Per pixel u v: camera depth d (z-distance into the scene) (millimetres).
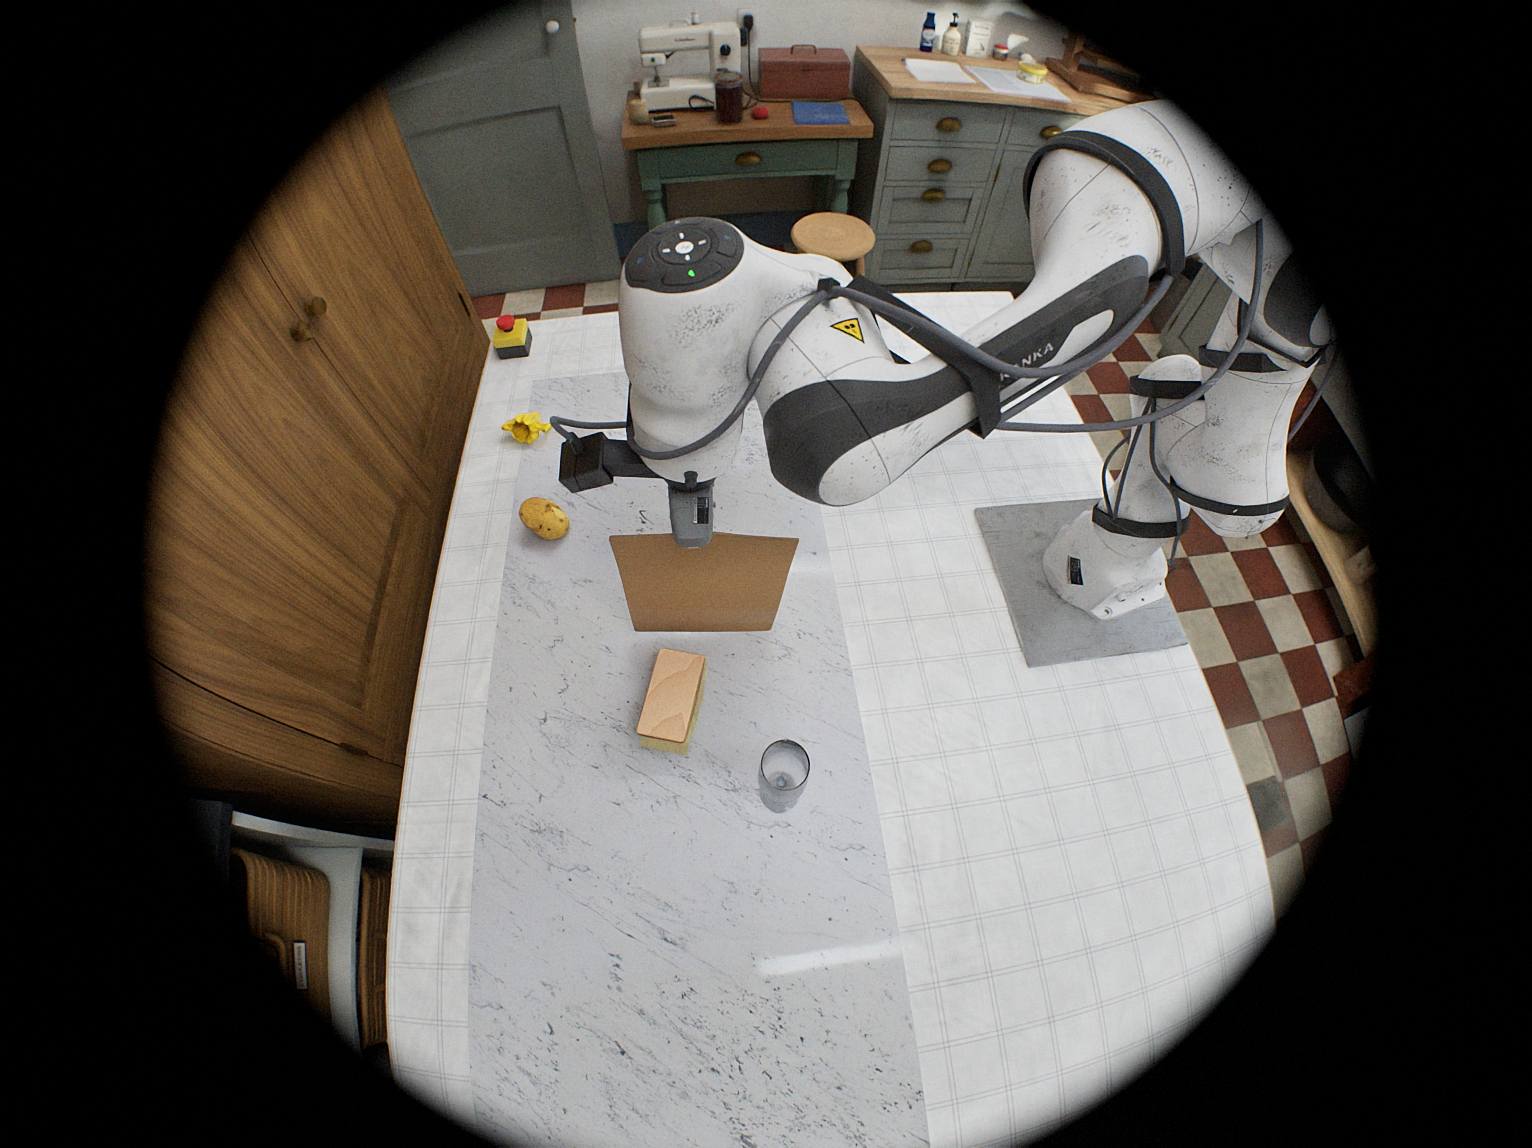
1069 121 1758
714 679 828
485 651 851
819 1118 561
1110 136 278
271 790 851
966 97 1671
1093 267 282
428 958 641
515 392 1131
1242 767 1446
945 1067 588
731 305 306
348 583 904
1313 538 1642
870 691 822
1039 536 944
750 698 814
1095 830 721
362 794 879
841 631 866
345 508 911
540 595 897
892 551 941
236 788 836
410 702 1058
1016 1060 587
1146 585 852
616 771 763
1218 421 525
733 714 803
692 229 306
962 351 288
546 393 1124
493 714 800
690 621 812
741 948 657
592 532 957
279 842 916
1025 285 2477
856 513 980
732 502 988
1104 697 815
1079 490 1008
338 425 910
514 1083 571
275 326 734
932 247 2212
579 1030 607
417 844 711
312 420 831
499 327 1128
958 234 2168
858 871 701
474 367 1503
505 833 720
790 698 814
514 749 776
